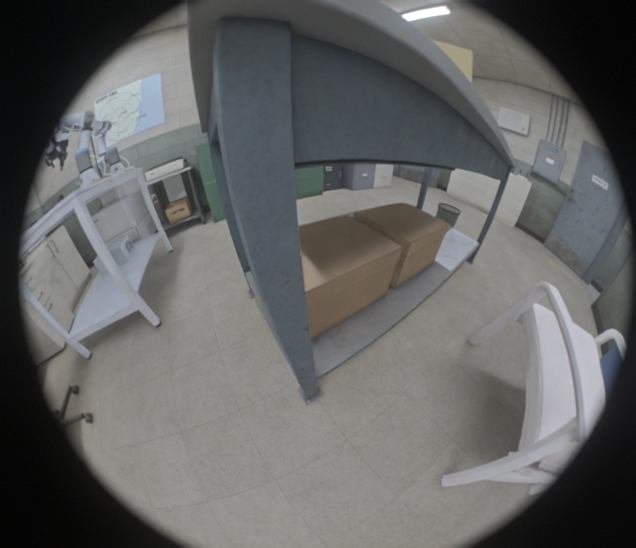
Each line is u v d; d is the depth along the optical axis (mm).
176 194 1658
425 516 206
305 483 355
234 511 228
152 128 1068
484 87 1416
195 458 353
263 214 133
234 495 280
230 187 121
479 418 456
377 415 548
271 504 279
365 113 140
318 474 384
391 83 126
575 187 904
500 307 905
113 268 484
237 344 770
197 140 1514
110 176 463
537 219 1809
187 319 849
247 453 419
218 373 649
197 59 61
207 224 1808
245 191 115
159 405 471
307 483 356
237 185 109
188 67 832
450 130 221
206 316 878
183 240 1551
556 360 235
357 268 494
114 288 685
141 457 258
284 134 104
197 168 1725
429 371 666
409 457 407
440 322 862
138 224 1249
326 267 494
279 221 145
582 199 843
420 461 386
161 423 414
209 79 107
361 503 292
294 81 92
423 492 287
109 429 266
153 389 517
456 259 961
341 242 592
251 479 344
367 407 576
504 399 481
